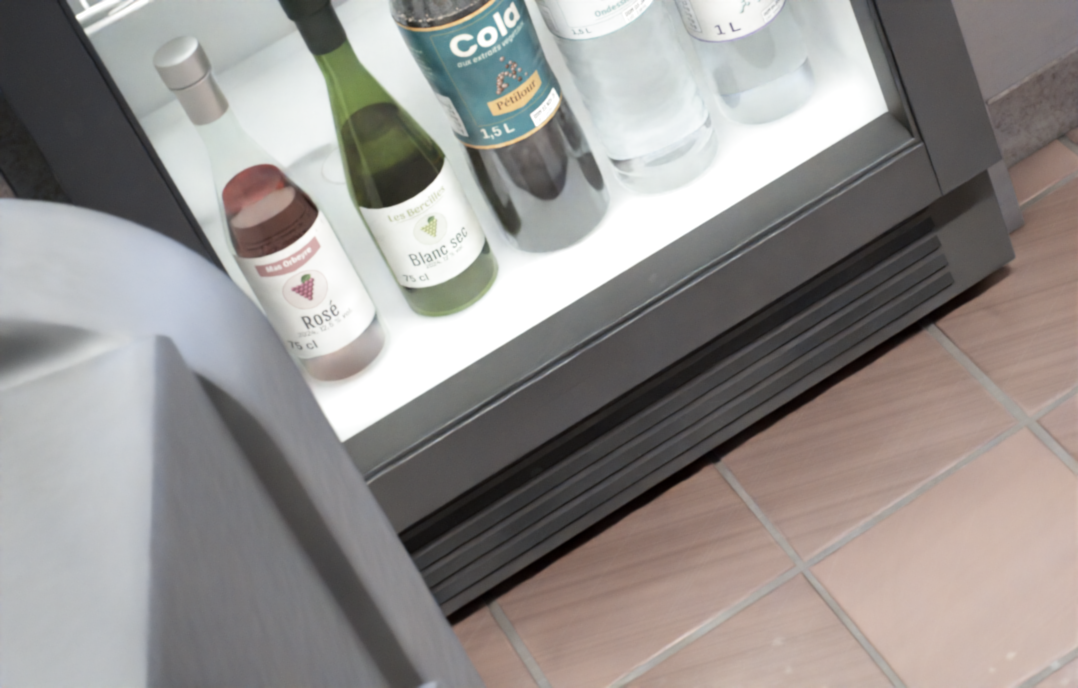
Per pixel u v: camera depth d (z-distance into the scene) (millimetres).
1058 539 1819
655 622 1880
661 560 1926
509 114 1833
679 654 1848
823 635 1819
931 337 2019
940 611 1802
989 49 1978
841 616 1830
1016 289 2029
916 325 2034
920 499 1890
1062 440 1891
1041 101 2125
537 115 1844
